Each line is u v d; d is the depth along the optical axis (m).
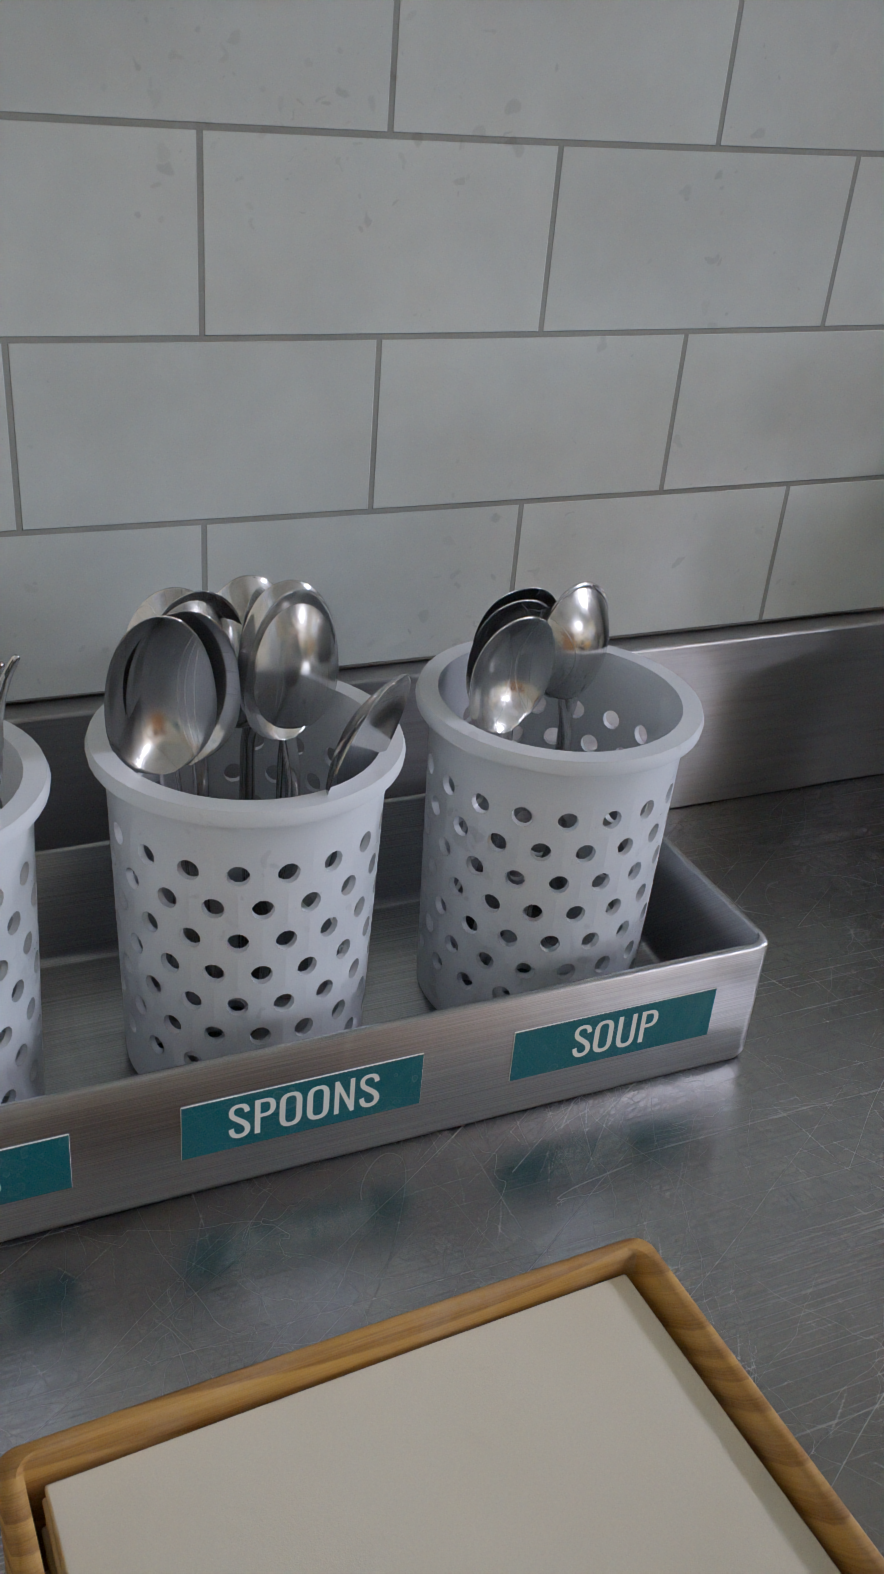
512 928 0.550
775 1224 0.512
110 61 0.496
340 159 0.542
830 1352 0.465
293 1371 0.363
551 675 0.555
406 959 0.625
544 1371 0.375
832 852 0.742
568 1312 0.392
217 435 0.576
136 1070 0.547
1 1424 0.420
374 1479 0.345
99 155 0.508
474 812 0.533
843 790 0.802
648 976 0.540
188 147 0.519
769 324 0.655
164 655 0.481
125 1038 0.565
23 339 0.528
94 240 0.521
